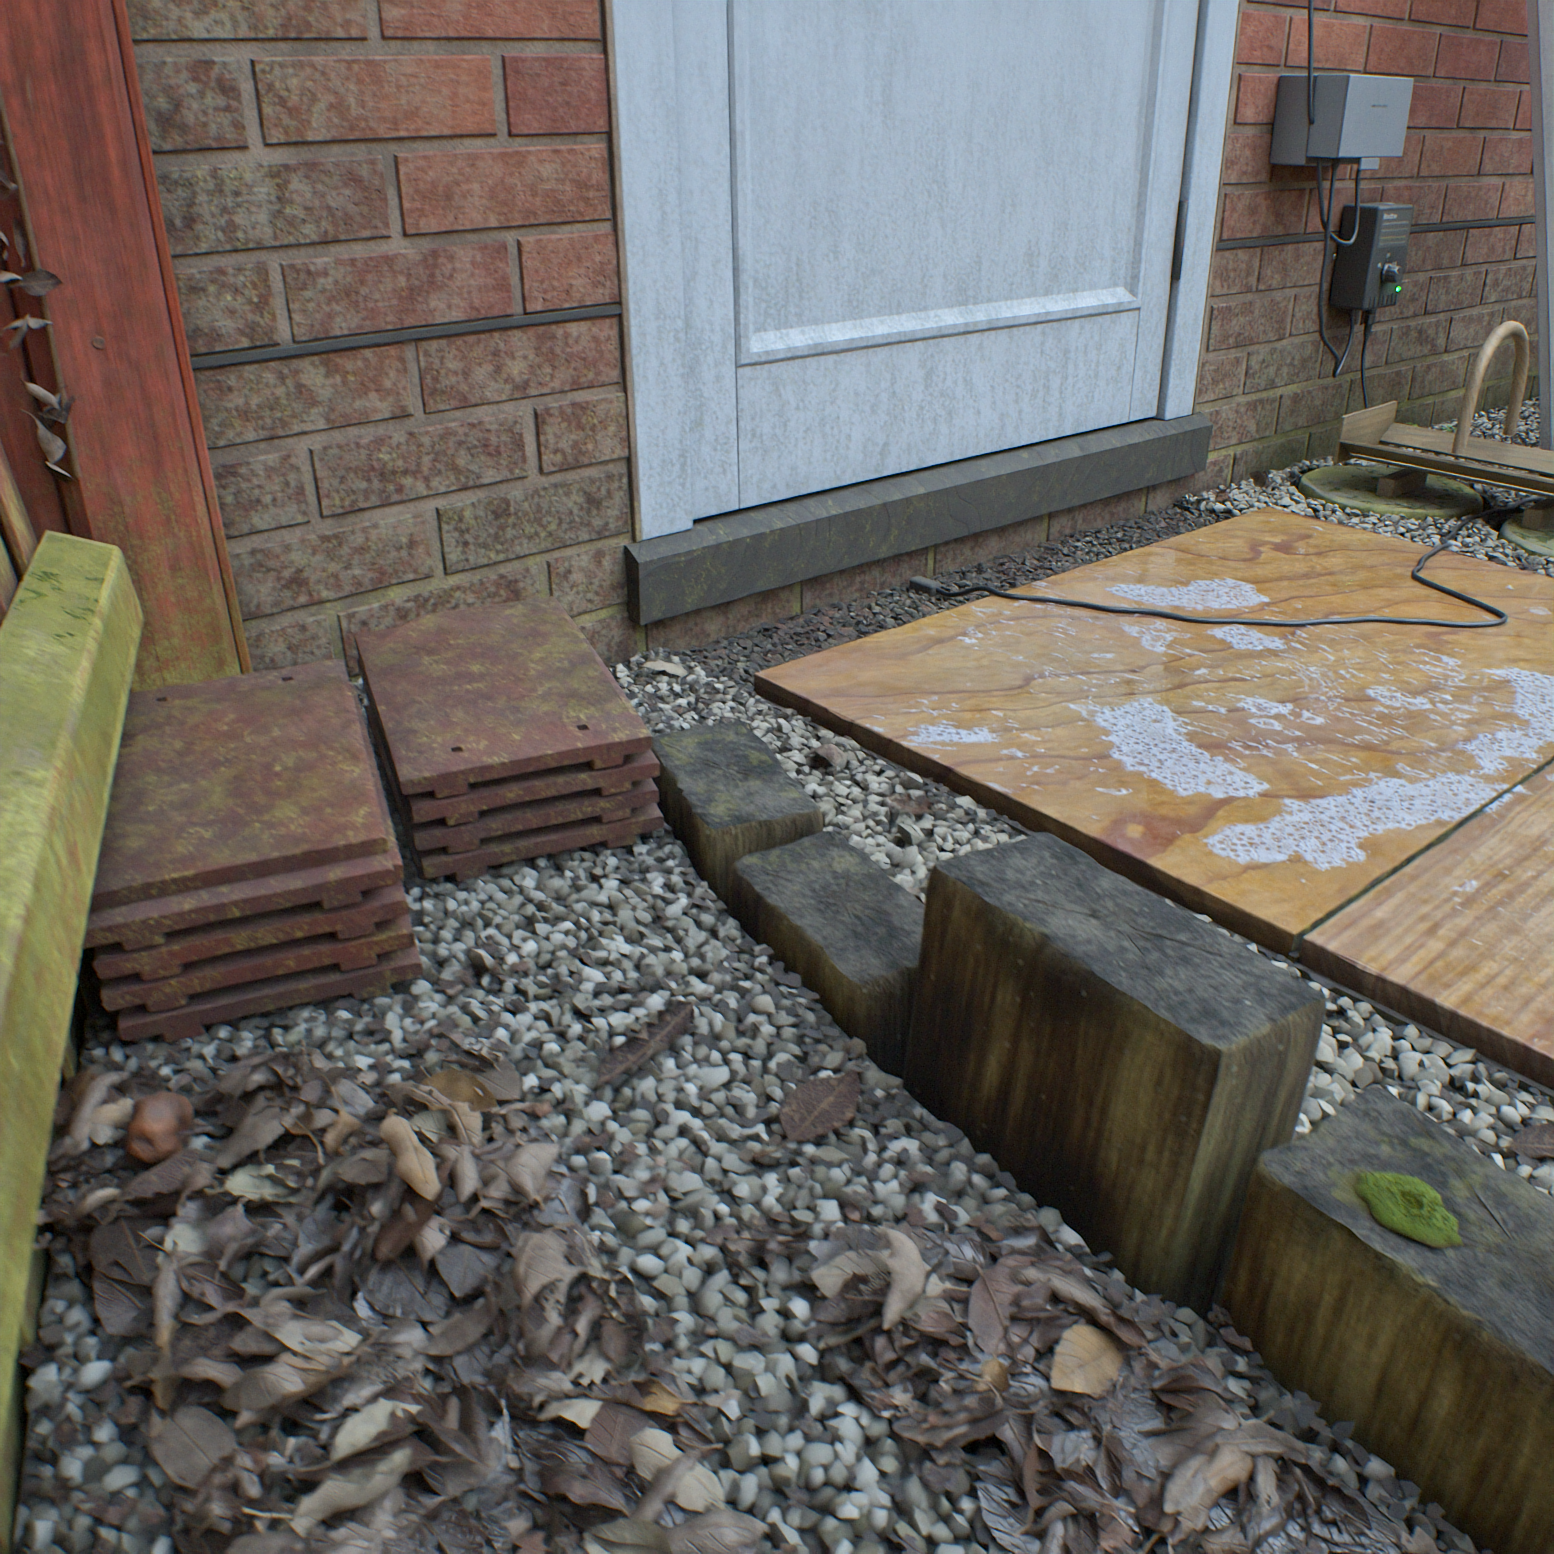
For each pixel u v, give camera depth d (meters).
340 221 1.027
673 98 1.167
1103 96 1.536
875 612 1.501
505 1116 0.637
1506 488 1.756
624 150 1.156
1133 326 1.712
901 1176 0.626
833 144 1.319
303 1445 0.491
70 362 0.899
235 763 0.790
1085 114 1.528
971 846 1.011
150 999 0.698
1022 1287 0.550
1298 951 0.877
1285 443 2.035
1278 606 1.426
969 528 1.603
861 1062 0.700
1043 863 0.662
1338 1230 0.486
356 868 0.714
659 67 1.147
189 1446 0.483
